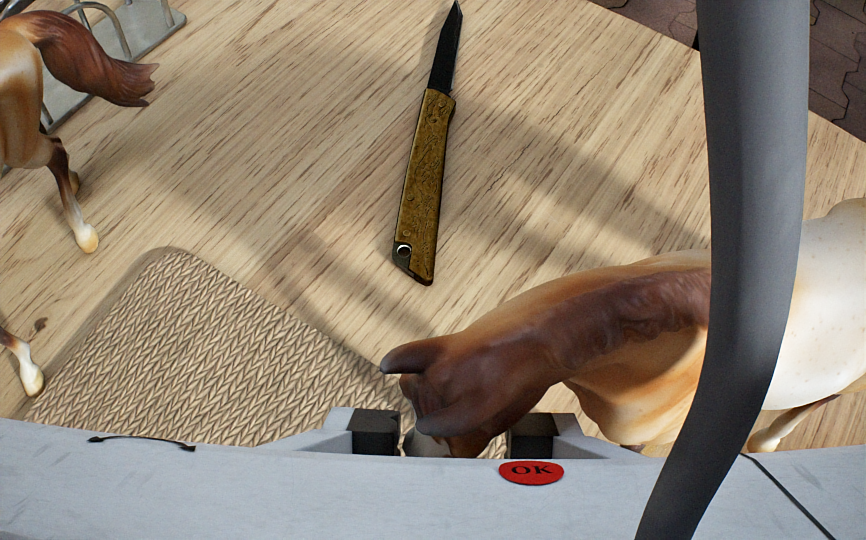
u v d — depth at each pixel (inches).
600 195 13.01
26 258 12.48
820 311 6.28
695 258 6.19
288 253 12.44
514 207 12.88
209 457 3.96
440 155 13.19
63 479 3.48
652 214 12.78
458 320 11.73
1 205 13.19
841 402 10.73
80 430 4.26
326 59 15.00
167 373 11.06
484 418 4.58
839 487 3.43
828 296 6.28
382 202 12.97
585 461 4.09
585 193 13.04
